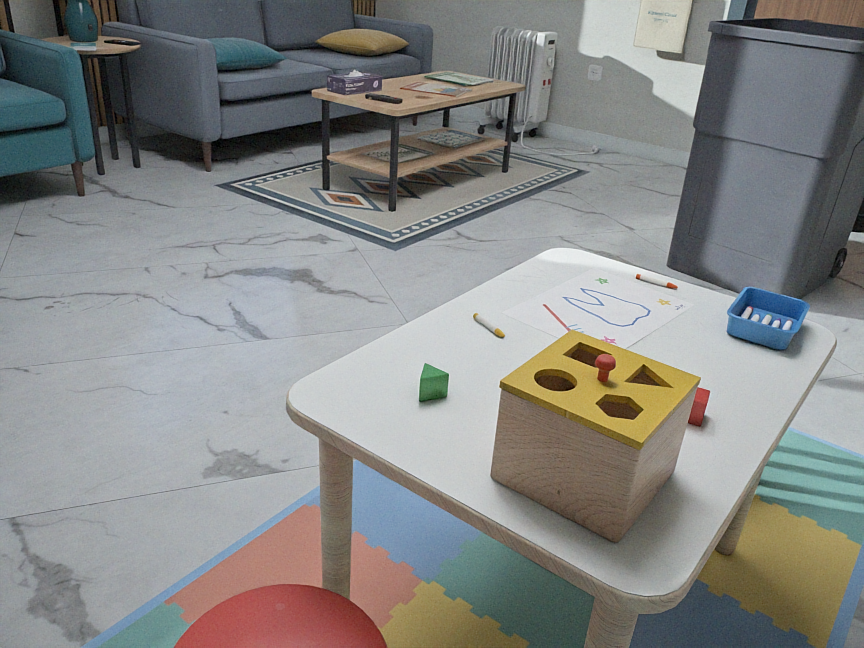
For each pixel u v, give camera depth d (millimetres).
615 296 1327
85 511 1473
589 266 1446
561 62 4407
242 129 3542
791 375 1113
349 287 2478
